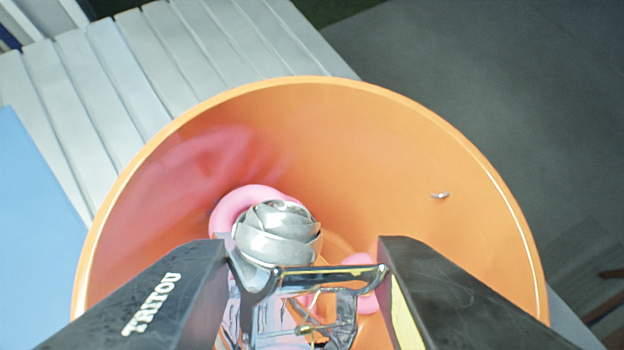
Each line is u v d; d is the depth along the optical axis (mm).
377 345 352
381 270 101
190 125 216
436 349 69
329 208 407
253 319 91
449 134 224
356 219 396
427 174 262
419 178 272
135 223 206
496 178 211
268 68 590
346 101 247
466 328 75
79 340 71
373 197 339
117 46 584
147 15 628
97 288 172
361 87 234
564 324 440
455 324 76
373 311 397
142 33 602
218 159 262
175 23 619
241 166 291
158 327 75
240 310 100
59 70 552
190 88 558
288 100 245
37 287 409
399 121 245
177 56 585
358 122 264
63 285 412
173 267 98
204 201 281
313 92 241
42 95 543
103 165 486
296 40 633
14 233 434
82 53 571
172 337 72
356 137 280
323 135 286
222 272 112
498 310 81
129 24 609
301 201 398
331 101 249
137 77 559
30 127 503
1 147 484
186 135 219
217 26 640
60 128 506
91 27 598
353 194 357
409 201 298
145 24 612
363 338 401
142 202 208
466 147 219
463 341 71
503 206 207
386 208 335
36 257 423
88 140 501
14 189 459
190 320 80
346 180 341
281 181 347
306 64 601
